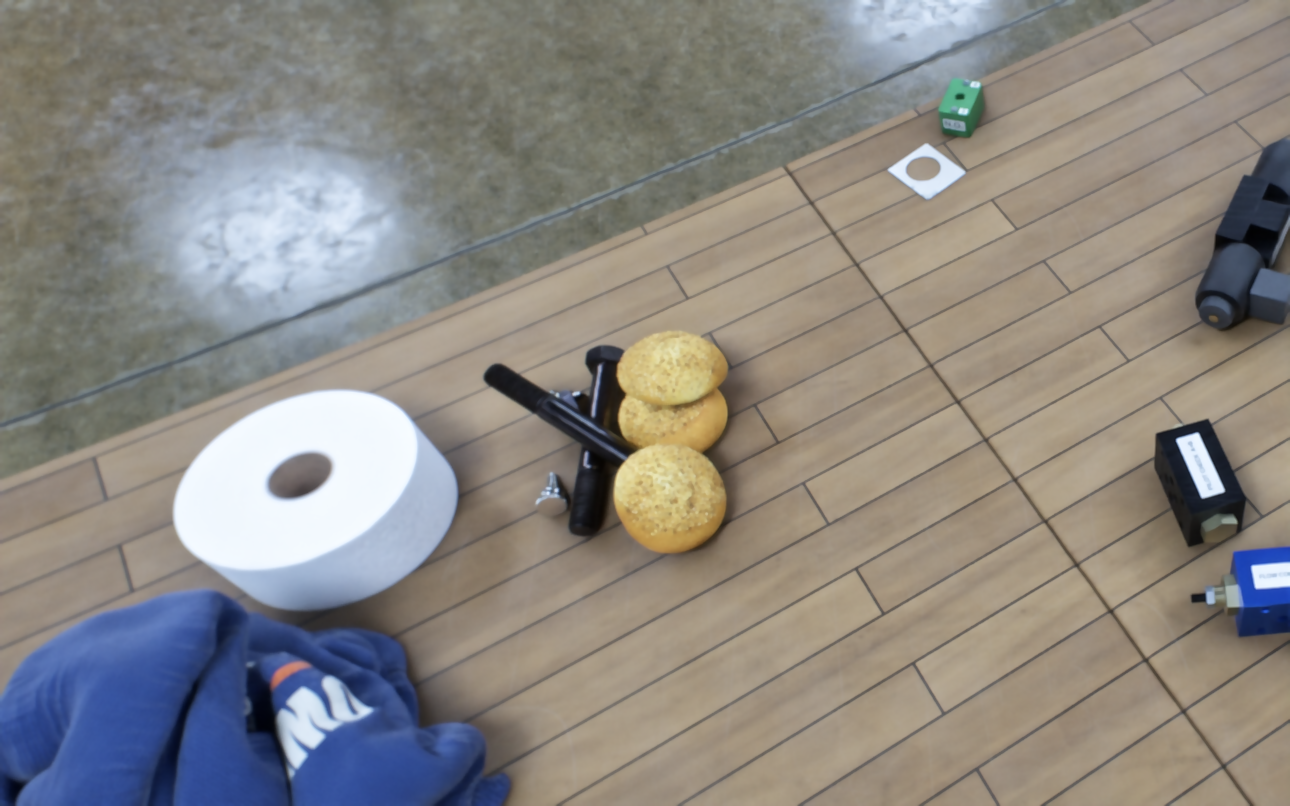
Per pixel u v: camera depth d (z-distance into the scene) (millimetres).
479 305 1008
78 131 2441
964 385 952
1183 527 862
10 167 2388
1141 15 1199
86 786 657
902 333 983
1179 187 1068
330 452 859
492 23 2621
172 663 691
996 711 801
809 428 932
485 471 918
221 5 2649
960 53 2550
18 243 2284
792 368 965
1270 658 818
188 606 722
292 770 706
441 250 2265
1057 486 897
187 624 708
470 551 880
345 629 838
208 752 681
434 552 881
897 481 903
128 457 933
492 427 940
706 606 850
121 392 2098
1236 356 961
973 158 1094
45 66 2542
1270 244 983
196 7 2645
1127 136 1105
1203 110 1122
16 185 2363
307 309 2191
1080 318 987
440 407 952
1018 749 787
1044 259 1024
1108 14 2609
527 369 971
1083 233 1040
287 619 856
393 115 2466
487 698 818
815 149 2399
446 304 2193
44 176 2375
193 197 2345
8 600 871
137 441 941
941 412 938
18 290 2223
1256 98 1128
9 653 850
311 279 2230
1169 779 774
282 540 821
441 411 950
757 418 939
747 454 920
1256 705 800
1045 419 932
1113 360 962
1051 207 1058
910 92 2487
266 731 738
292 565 812
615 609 851
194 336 2162
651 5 2651
